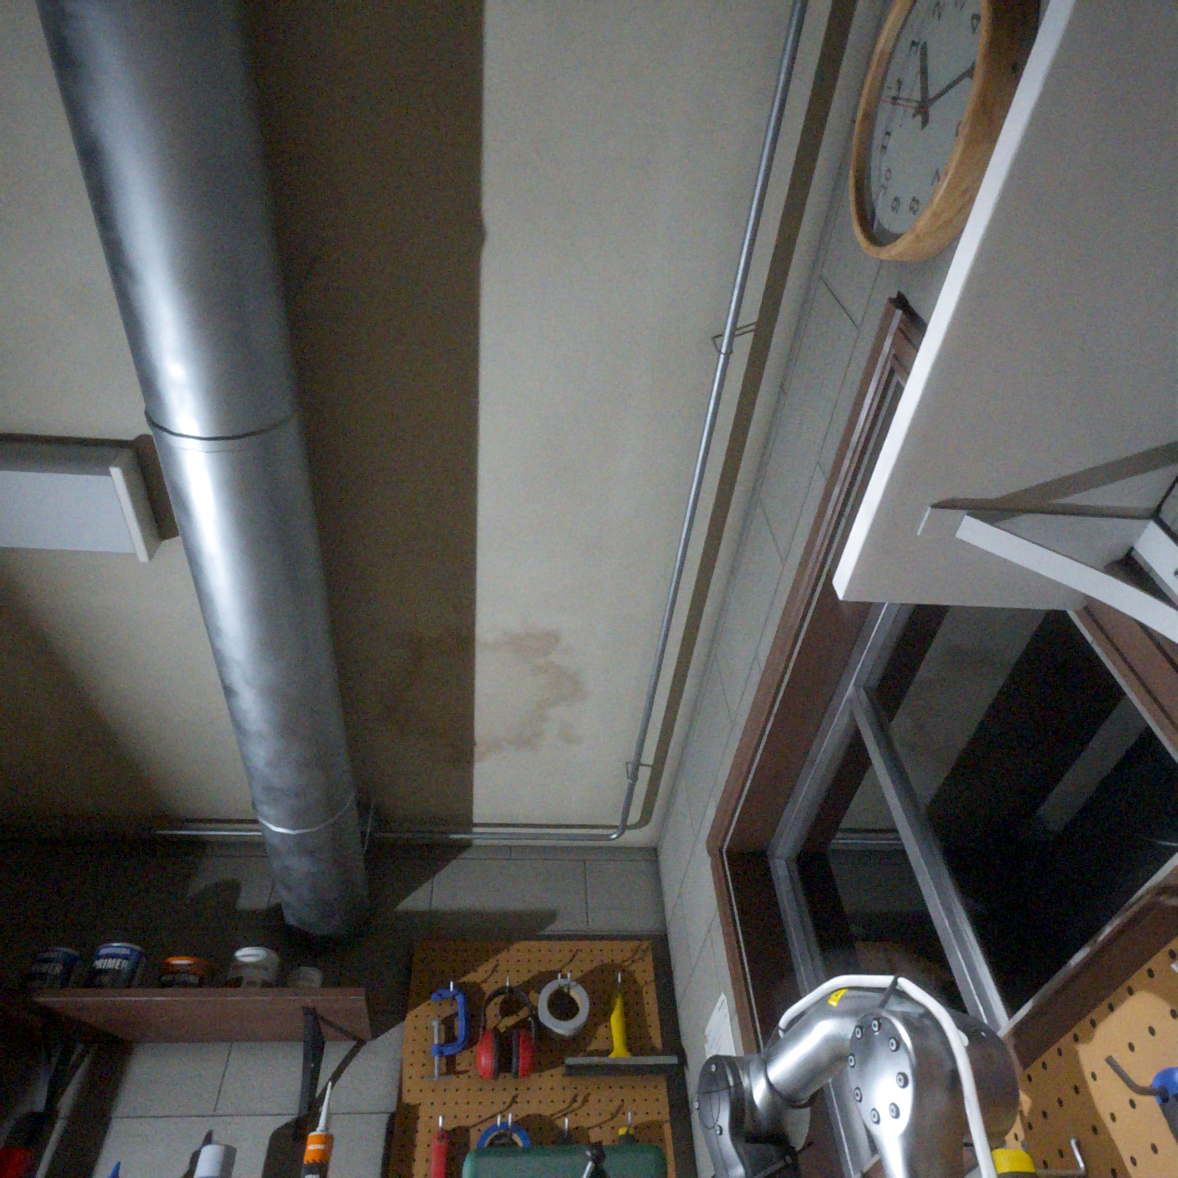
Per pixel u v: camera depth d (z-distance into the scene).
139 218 0.911
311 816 1.647
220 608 1.285
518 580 1.656
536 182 1.181
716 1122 0.636
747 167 1.181
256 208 0.968
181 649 1.736
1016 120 0.420
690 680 1.869
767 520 1.443
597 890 2.185
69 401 1.364
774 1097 0.608
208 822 2.133
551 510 1.550
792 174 1.189
